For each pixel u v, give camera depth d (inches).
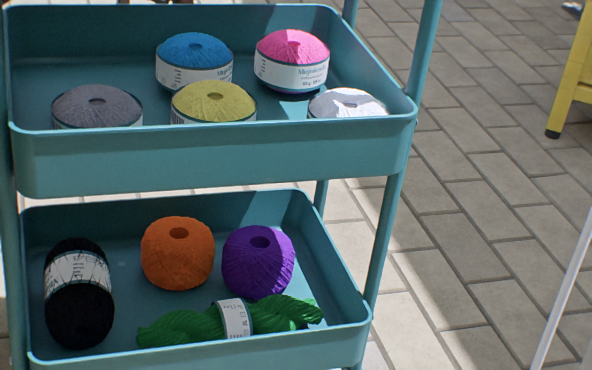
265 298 41.46
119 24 39.42
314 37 39.51
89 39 39.41
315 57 38.28
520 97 80.95
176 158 31.03
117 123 31.54
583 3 102.10
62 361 34.97
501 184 67.05
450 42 90.42
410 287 55.06
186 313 39.30
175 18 40.06
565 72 71.14
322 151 32.80
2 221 32.13
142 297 42.96
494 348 50.93
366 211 61.67
